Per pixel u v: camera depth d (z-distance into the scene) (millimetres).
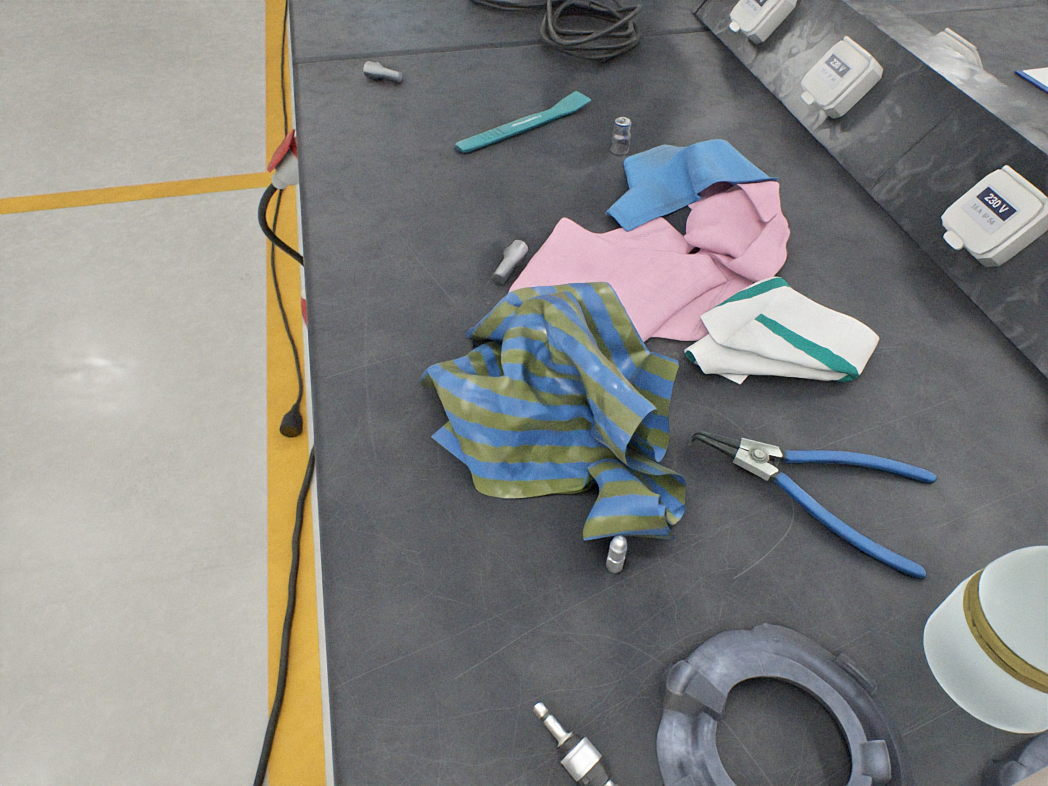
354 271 741
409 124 939
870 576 524
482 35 1124
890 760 437
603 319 620
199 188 2613
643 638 490
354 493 563
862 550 534
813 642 483
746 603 509
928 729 455
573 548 535
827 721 457
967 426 620
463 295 719
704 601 509
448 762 437
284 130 2882
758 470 569
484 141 900
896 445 605
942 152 797
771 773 437
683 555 533
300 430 1862
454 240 778
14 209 2506
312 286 725
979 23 1193
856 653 486
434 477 574
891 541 544
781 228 746
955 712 462
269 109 3002
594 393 508
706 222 764
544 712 438
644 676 474
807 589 517
